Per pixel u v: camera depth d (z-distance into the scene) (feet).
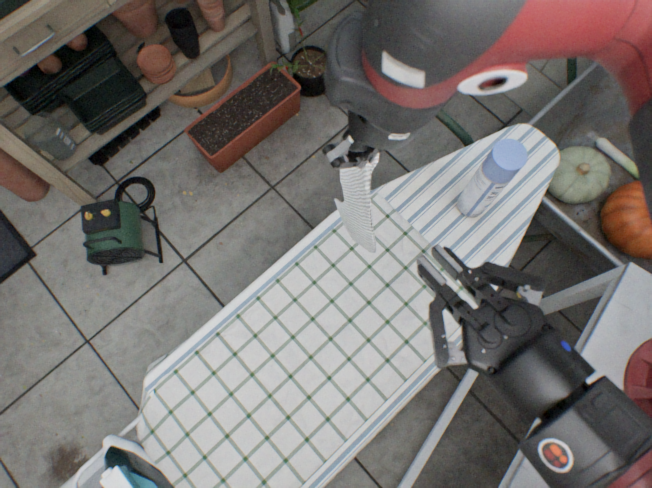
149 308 5.861
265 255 6.042
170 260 6.044
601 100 4.961
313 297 2.955
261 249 6.066
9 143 4.537
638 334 2.794
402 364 2.823
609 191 5.054
